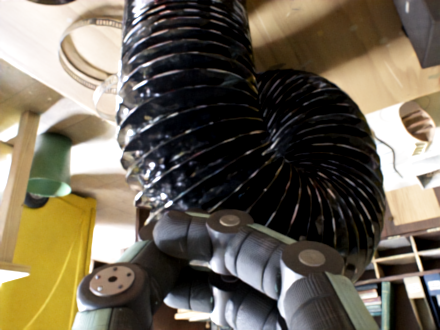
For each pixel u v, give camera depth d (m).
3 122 1.795
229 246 0.150
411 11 0.282
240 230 0.152
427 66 0.284
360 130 0.321
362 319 0.106
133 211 3.011
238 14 0.278
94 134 1.949
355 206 0.261
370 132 0.345
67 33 0.343
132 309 0.133
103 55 0.385
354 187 0.276
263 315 0.151
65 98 1.668
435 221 2.256
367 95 0.483
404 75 0.452
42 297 2.167
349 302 0.112
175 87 0.234
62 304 2.245
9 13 0.331
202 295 0.168
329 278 0.122
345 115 0.323
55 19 0.341
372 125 0.590
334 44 0.396
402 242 2.453
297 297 0.119
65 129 1.888
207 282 0.170
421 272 2.213
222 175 0.214
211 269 0.178
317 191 0.253
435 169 0.698
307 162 0.297
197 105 0.231
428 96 0.529
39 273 2.195
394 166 0.738
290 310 0.120
